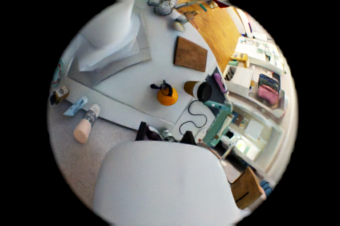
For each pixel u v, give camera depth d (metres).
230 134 4.145
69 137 0.061
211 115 0.517
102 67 0.123
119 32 0.054
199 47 0.234
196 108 0.400
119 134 0.225
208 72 0.332
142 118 0.278
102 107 0.184
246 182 0.127
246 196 0.057
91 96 0.149
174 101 0.223
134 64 0.179
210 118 0.528
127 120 0.251
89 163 0.074
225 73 1.487
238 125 2.170
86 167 0.061
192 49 0.228
